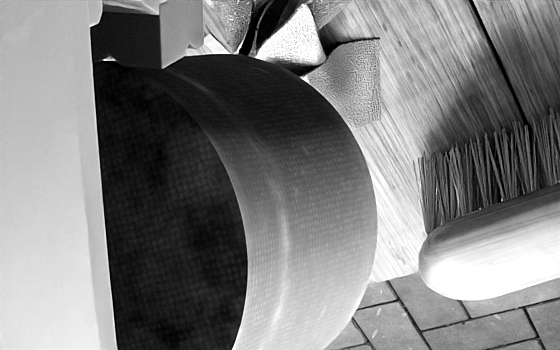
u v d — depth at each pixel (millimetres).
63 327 114
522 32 504
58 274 112
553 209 502
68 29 107
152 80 155
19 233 104
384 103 547
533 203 506
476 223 519
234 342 152
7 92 99
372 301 1947
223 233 151
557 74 520
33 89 103
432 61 524
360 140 568
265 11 481
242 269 150
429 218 546
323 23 490
